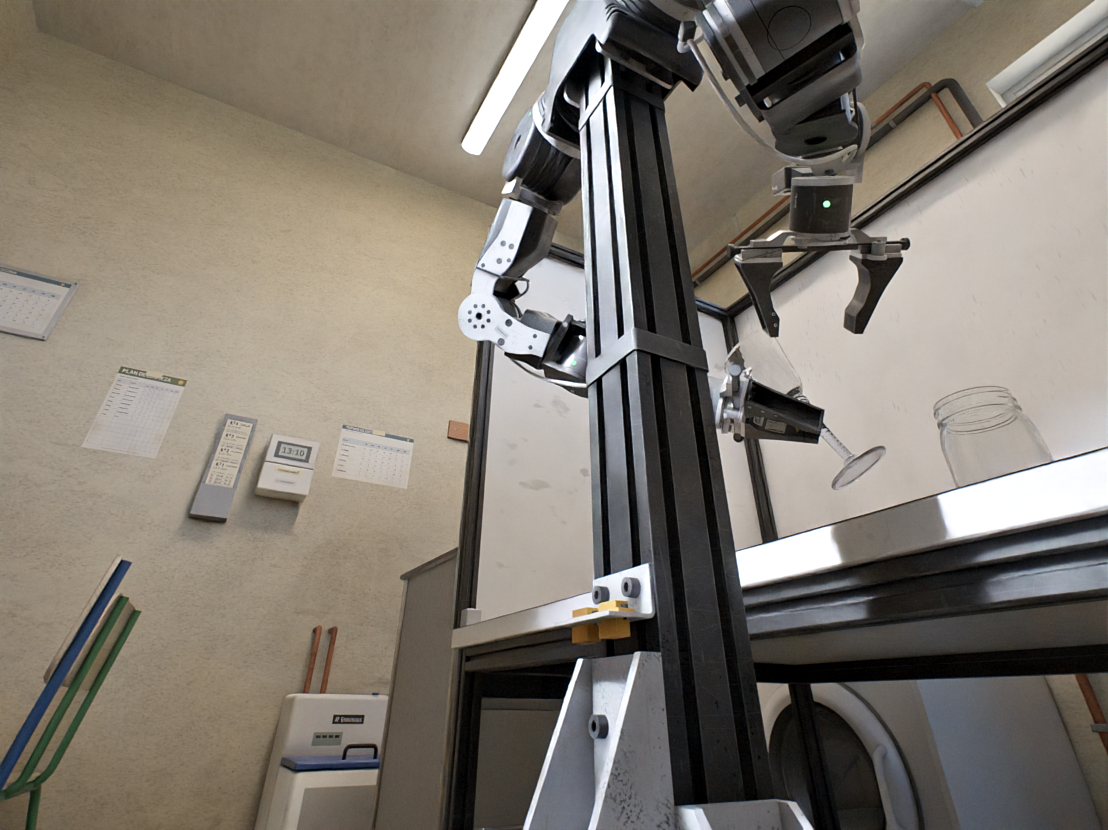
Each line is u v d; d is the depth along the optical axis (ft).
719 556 1.088
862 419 4.447
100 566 5.680
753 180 10.465
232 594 6.086
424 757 3.631
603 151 1.694
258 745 5.597
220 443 6.642
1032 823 4.259
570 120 2.122
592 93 1.914
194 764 5.318
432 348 8.836
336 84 8.904
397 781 3.870
